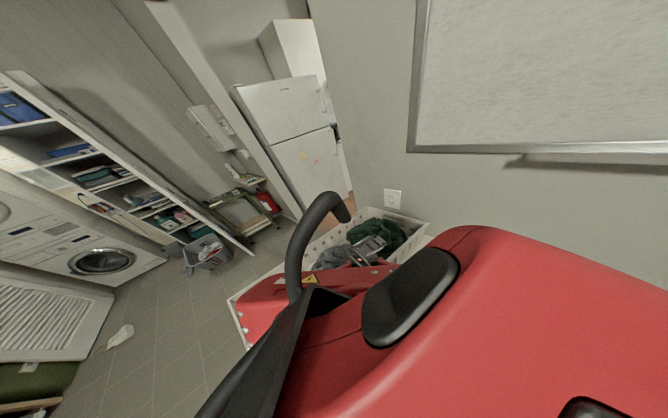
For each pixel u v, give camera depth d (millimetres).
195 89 1155
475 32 252
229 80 1549
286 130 1434
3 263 1420
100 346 1374
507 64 254
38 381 1083
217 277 1728
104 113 1167
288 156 1559
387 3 294
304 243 51
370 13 317
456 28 260
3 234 1336
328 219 2138
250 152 1379
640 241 305
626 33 188
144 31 1012
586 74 220
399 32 311
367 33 342
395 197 634
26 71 988
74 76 1038
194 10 1250
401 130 440
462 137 357
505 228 450
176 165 1531
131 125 1264
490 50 255
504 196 395
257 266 1727
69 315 1418
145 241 2150
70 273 1660
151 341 1307
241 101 1199
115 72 1118
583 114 243
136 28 1056
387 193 647
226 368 1041
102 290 1866
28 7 874
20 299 1264
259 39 1519
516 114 284
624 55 197
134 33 1094
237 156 1735
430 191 519
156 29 899
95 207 1739
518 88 263
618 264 349
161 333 1344
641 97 208
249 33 1485
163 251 2081
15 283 1305
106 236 1712
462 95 310
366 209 741
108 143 1287
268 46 1511
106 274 1828
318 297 67
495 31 240
